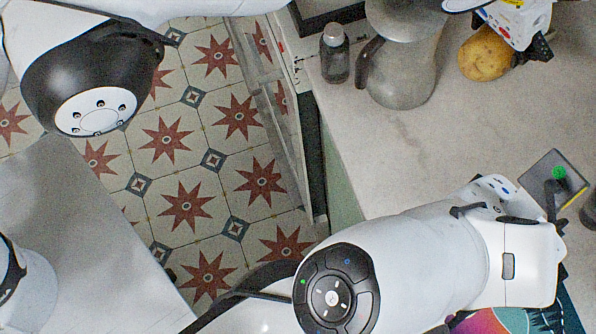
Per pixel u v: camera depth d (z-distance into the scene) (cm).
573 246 105.0
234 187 209.8
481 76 111.8
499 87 114.8
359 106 115.0
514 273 62.5
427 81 109.8
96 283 117.9
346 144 112.8
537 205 70.2
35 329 114.5
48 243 120.8
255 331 63.2
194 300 198.6
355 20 121.6
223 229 205.5
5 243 106.0
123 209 209.3
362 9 119.7
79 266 119.0
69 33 65.3
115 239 120.4
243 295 63.8
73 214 122.4
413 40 97.6
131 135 217.7
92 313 116.1
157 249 204.4
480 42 109.7
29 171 125.7
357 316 53.4
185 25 230.5
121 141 217.2
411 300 54.8
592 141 110.7
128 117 70.4
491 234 62.7
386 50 101.4
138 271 118.2
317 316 55.1
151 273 117.9
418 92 110.4
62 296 117.4
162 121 218.8
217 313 62.9
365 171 111.0
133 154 215.4
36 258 116.9
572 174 68.8
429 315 57.4
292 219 205.4
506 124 112.5
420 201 108.8
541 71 115.4
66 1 66.3
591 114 112.3
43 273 115.6
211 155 213.9
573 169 68.9
